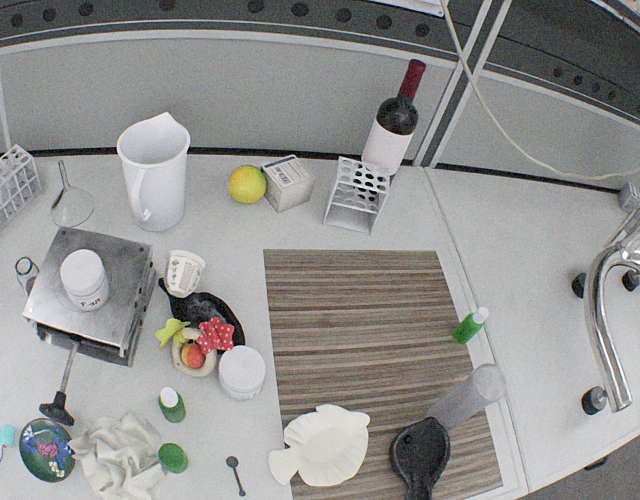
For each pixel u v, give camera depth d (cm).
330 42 72.6
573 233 100.7
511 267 87.4
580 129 97.2
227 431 55.8
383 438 59.6
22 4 50.7
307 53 74.3
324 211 83.8
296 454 53.9
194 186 82.4
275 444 56.1
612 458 152.1
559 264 91.8
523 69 81.0
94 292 51.0
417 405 64.0
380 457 57.6
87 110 73.8
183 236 74.7
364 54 76.0
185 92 76.3
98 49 64.2
